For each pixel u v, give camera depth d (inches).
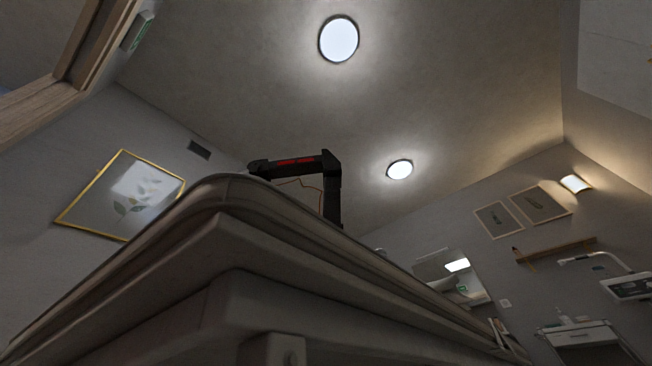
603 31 56.72
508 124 112.71
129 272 10.16
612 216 100.38
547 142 123.48
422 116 104.94
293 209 10.13
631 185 101.95
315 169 31.61
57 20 68.67
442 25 80.36
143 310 11.25
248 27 75.43
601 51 59.91
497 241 119.10
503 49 88.10
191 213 8.06
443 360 19.98
